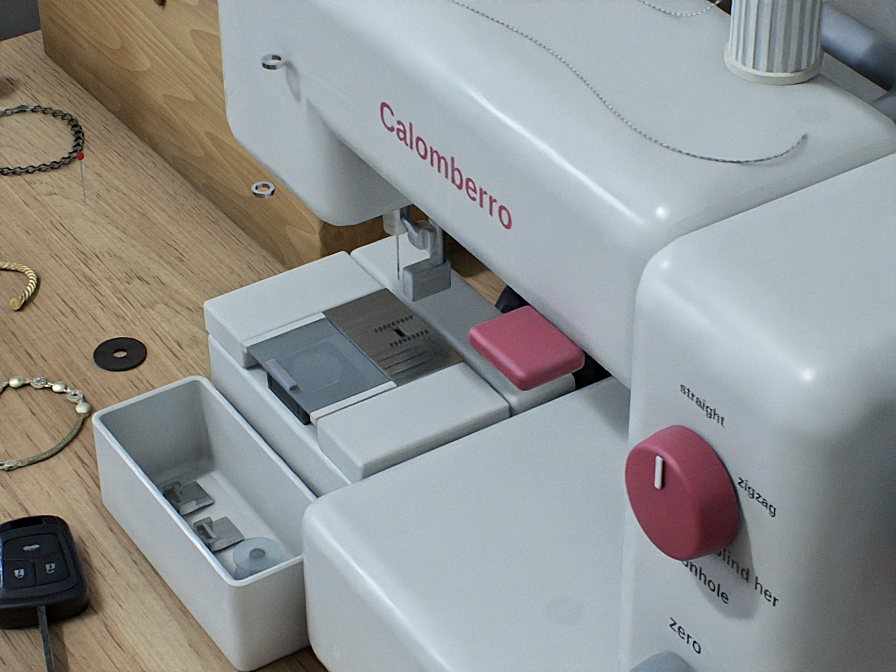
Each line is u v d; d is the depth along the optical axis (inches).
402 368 36.69
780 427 24.09
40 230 45.95
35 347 42.83
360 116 31.48
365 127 31.46
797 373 23.91
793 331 24.27
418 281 36.91
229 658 35.99
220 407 38.48
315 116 32.87
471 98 28.85
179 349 42.74
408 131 30.39
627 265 26.75
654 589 27.56
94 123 49.21
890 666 26.35
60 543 37.69
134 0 46.28
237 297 38.29
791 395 23.91
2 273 44.77
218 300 38.23
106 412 38.20
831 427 23.76
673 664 27.40
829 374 23.82
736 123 27.52
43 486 39.63
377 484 34.42
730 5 47.41
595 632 31.84
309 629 35.45
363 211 33.85
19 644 36.54
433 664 31.76
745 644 26.15
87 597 36.98
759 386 24.26
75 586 36.89
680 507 25.21
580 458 34.85
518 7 29.87
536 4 29.93
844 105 27.85
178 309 43.75
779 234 25.62
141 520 37.51
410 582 32.69
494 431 35.43
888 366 23.92
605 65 28.65
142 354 42.52
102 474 38.52
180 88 45.91
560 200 27.59
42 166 47.86
